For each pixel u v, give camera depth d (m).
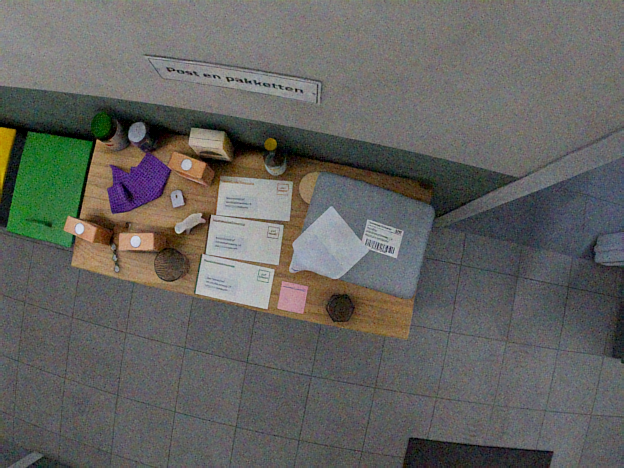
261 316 2.131
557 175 0.996
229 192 1.361
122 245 1.232
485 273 2.141
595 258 2.136
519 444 2.080
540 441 2.080
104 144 1.376
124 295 2.139
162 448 2.086
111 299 2.138
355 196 1.225
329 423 2.095
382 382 2.108
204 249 1.352
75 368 2.113
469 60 0.623
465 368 2.110
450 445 2.073
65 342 2.122
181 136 1.376
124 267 1.349
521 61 0.583
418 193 1.362
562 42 0.506
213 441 2.089
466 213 1.677
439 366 2.112
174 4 0.623
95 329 2.127
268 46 0.718
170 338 2.124
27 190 1.531
